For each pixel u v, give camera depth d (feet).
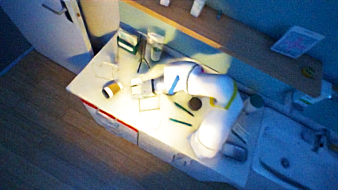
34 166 5.033
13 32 6.763
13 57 6.331
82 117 5.824
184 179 5.521
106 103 3.255
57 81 6.212
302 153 3.947
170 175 5.505
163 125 3.251
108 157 5.439
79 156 5.323
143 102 3.380
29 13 4.338
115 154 5.507
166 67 2.314
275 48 2.444
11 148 5.130
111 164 5.370
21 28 5.464
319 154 3.740
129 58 3.756
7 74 6.034
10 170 4.904
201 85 1.930
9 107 5.595
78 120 5.763
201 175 4.368
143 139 4.107
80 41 4.170
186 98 3.567
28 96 5.833
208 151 2.117
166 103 3.449
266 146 3.956
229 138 3.351
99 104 3.226
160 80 2.399
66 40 4.518
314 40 2.178
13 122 5.430
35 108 5.708
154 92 2.476
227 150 3.208
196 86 1.991
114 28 4.243
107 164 5.353
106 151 5.502
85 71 3.462
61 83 6.204
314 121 3.648
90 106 3.897
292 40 2.266
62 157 5.240
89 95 3.268
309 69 2.356
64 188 4.927
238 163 3.176
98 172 5.225
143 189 5.225
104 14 4.000
